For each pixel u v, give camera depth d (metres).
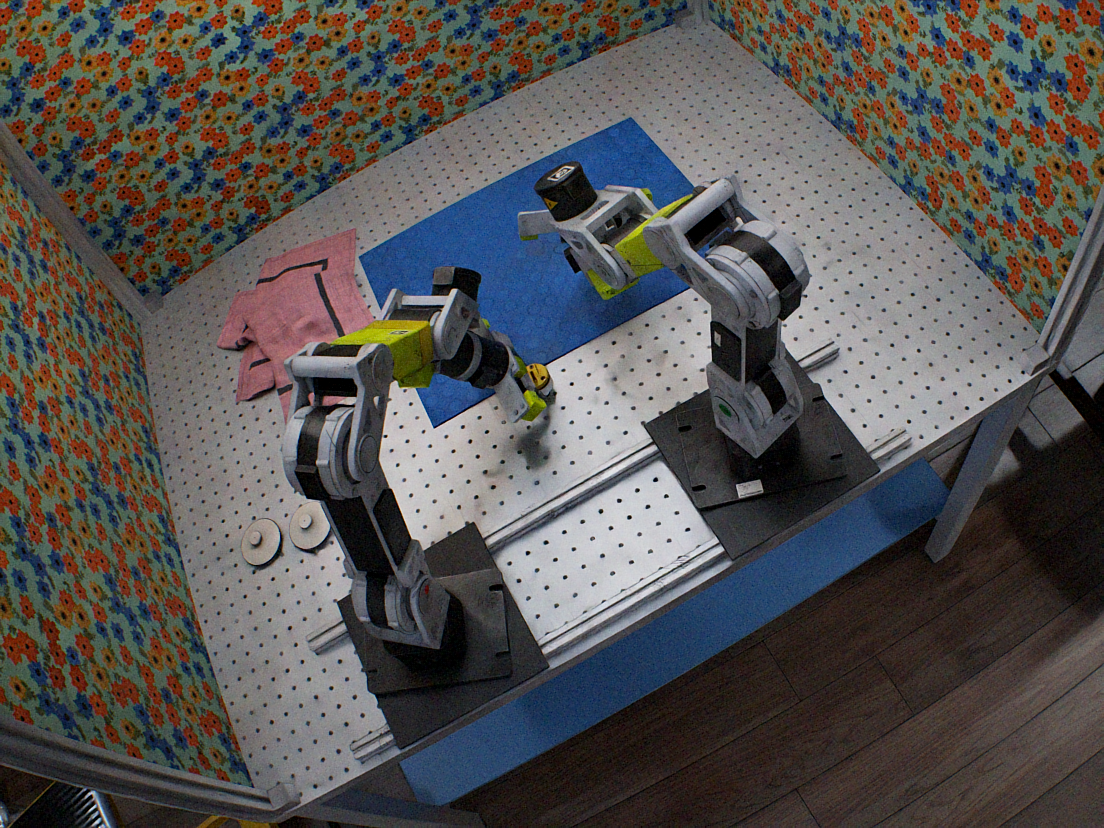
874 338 1.102
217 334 1.204
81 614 0.701
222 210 1.213
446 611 0.880
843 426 1.020
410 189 1.296
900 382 1.076
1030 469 1.865
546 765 1.659
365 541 0.756
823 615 1.760
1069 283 0.926
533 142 1.317
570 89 1.372
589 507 1.026
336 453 0.651
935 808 1.564
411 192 1.293
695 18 1.420
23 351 0.776
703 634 1.525
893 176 1.213
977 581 1.764
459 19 1.197
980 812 1.550
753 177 1.242
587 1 1.300
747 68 1.363
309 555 1.024
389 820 1.166
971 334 1.095
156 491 1.046
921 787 1.586
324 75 1.136
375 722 0.924
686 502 1.020
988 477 1.414
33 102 0.816
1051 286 1.008
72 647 0.654
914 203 1.201
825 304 1.130
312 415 0.665
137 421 1.077
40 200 0.923
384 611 0.791
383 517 0.739
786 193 1.223
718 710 1.689
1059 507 1.820
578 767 1.654
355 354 0.688
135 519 0.939
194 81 0.993
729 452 0.978
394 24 1.136
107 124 0.941
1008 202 0.995
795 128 1.286
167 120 1.012
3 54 0.719
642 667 1.506
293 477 0.663
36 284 0.864
